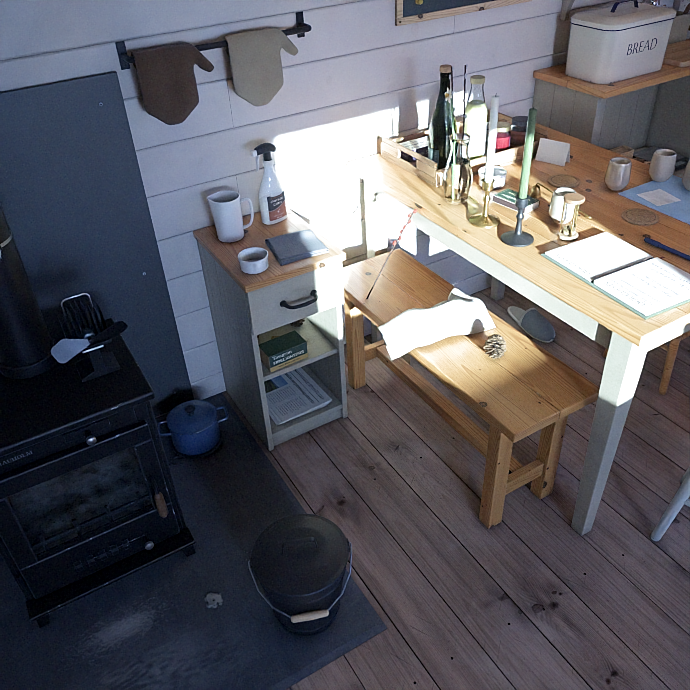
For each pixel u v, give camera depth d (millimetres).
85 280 1969
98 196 1866
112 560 1726
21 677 1649
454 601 1767
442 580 1818
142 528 1724
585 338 2650
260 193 2049
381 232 2354
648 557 1846
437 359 1862
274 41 1840
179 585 1835
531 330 2658
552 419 1674
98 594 1824
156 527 1748
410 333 1841
